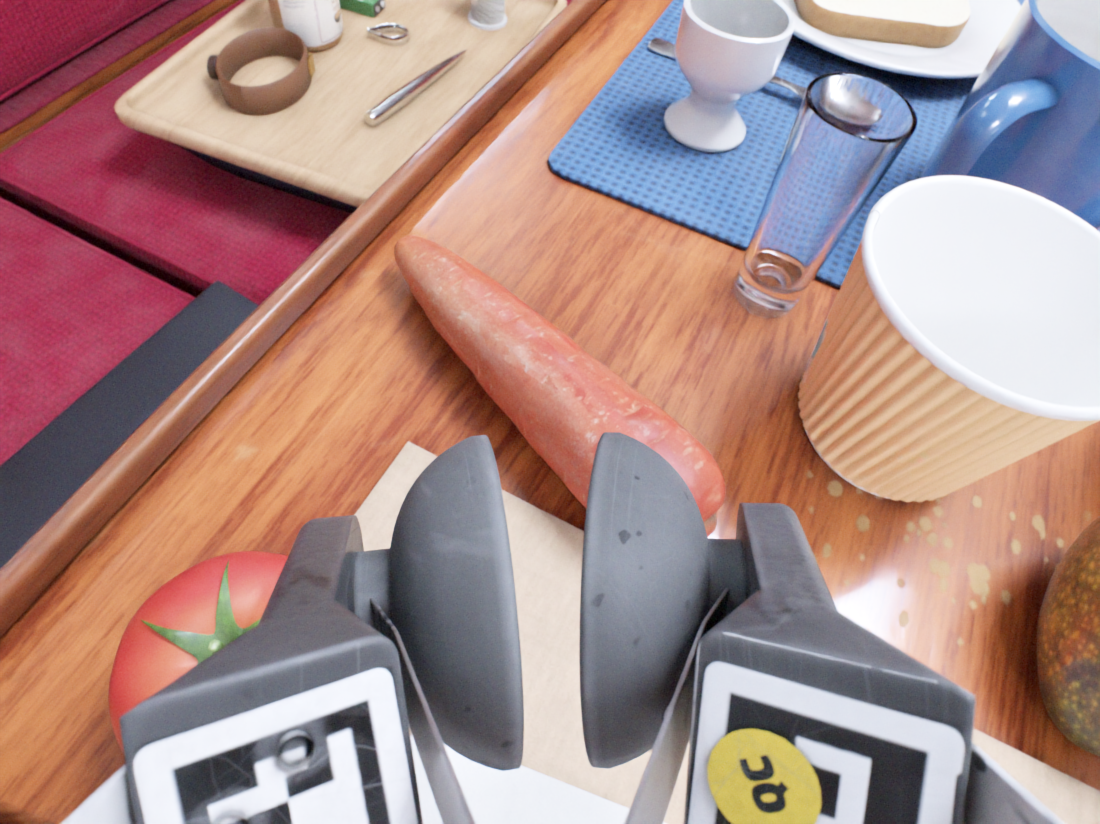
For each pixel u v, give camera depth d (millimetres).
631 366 265
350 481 229
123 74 805
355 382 250
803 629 53
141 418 527
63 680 188
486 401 250
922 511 241
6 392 546
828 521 236
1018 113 239
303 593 62
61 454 502
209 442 232
